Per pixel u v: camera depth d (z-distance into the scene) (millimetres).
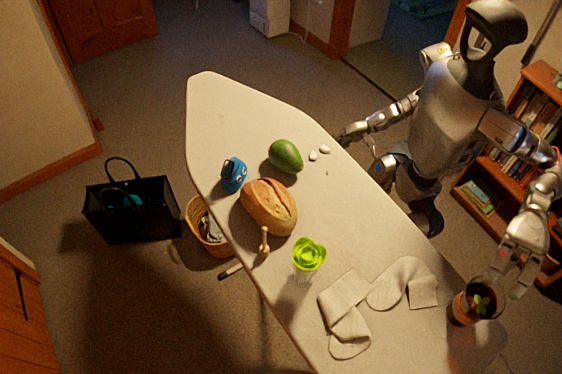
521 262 1550
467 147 722
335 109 2257
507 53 1374
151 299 1478
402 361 560
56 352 1289
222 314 1451
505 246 505
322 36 2604
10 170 1677
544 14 1113
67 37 2388
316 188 791
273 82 2419
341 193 783
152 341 1362
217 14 3085
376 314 616
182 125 2145
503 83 1471
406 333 592
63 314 1400
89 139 1895
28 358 1037
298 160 772
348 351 571
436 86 721
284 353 1354
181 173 1914
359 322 592
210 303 1480
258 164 830
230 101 968
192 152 850
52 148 1771
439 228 952
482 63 586
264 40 2778
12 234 1636
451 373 540
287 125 912
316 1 2396
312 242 598
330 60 2613
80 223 1701
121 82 2434
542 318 1393
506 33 513
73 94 1760
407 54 2731
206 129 899
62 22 2272
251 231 722
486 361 548
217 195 774
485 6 520
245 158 841
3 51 1233
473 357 555
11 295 1160
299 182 800
